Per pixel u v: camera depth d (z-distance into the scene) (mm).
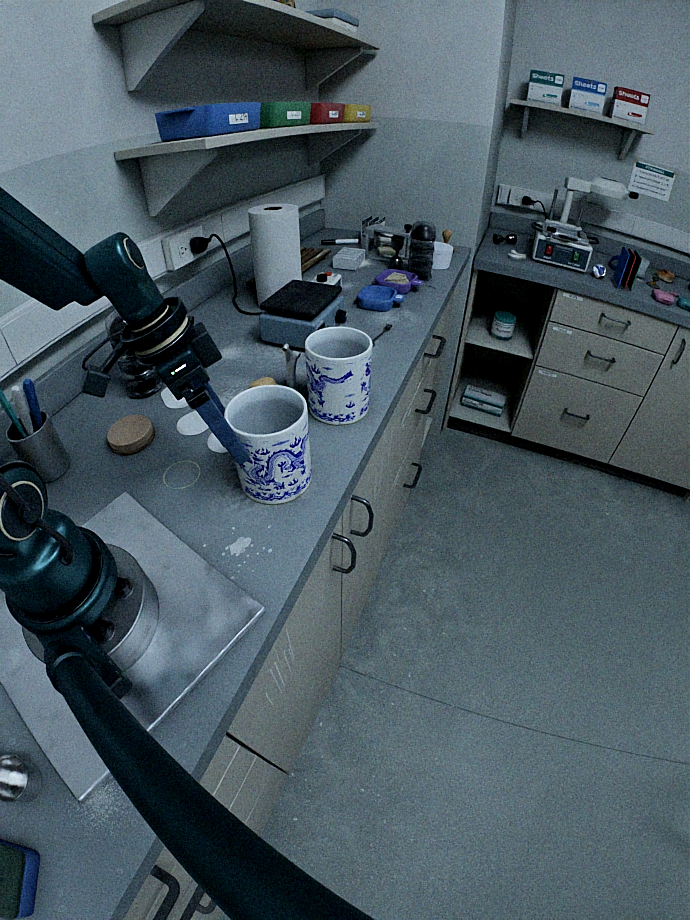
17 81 395
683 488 1657
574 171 1437
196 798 117
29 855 227
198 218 874
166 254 803
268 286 900
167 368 365
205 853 95
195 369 379
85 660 228
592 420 1610
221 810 114
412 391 972
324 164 1329
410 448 1233
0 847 217
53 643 242
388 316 927
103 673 282
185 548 479
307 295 798
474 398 1924
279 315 783
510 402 1989
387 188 1314
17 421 520
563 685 1147
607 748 987
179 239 803
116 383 749
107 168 621
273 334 804
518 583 1422
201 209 898
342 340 652
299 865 819
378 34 956
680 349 1253
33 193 512
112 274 306
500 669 1203
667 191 1303
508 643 1264
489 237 1607
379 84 1072
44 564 281
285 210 801
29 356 593
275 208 837
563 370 1529
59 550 293
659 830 782
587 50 1078
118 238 298
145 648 385
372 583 1297
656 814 817
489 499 1704
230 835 101
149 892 302
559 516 1632
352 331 635
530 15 1068
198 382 470
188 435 639
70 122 511
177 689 362
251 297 1011
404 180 1273
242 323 907
